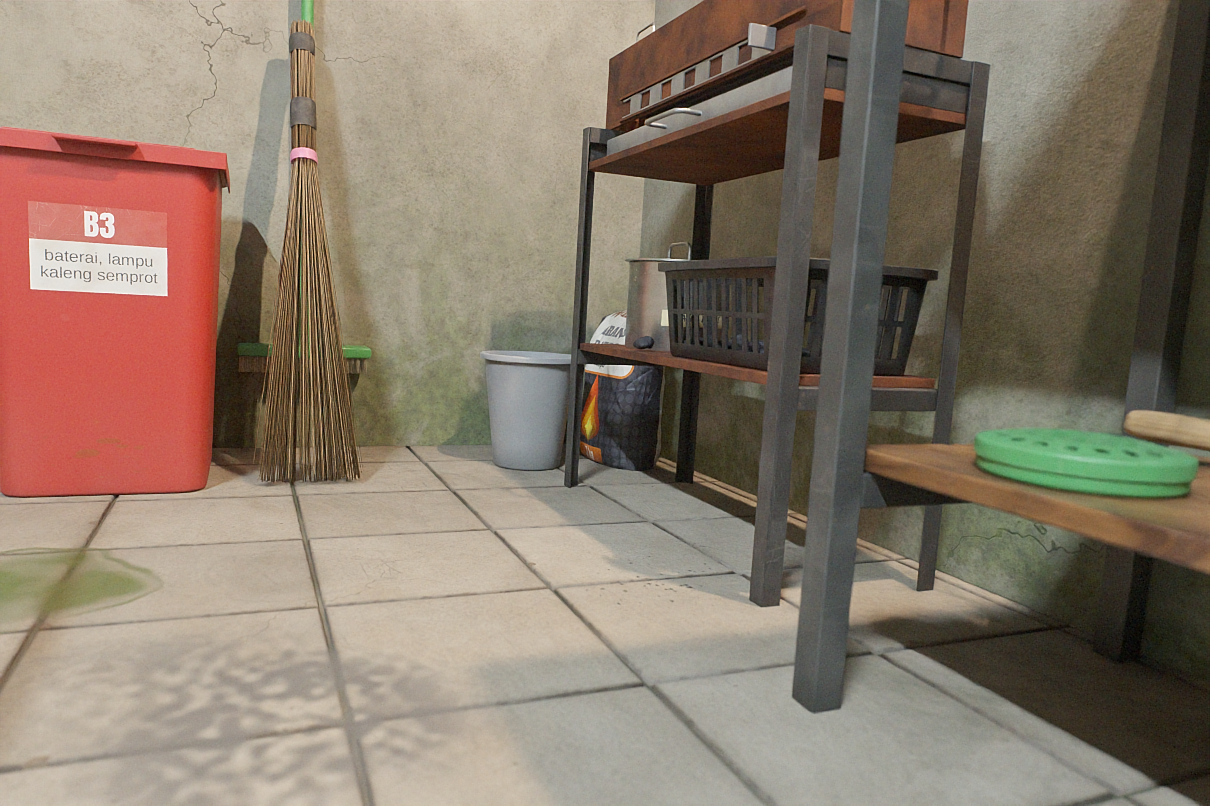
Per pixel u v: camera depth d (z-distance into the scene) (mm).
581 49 1830
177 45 1538
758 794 572
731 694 709
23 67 1454
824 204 1327
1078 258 922
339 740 602
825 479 668
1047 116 959
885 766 609
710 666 763
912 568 1118
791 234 877
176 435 1262
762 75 1148
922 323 1134
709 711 677
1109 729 685
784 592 981
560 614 870
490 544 1105
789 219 881
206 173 1226
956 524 1077
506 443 1595
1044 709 715
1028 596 978
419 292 1765
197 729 604
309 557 1025
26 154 1135
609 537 1172
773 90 952
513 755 595
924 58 915
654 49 1263
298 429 1708
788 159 883
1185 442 682
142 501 1223
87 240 1177
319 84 1638
